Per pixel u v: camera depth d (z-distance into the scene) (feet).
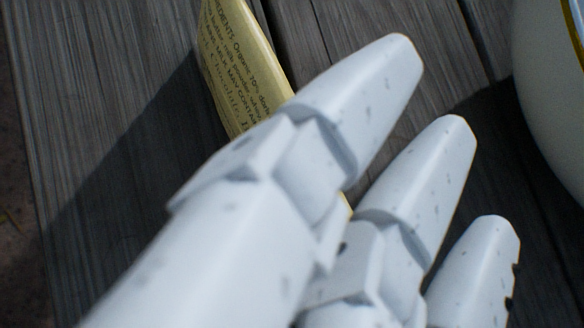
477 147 0.729
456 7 0.797
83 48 0.605
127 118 0.596
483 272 0.232
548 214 0.735
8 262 2.762
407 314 0.183
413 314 0.185
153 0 0.650
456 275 0.233
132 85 0.610
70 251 0.537
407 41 0.229
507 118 0.770
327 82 0.185
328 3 0.728
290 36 0.693
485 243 0.248
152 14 0.644
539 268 0.700
